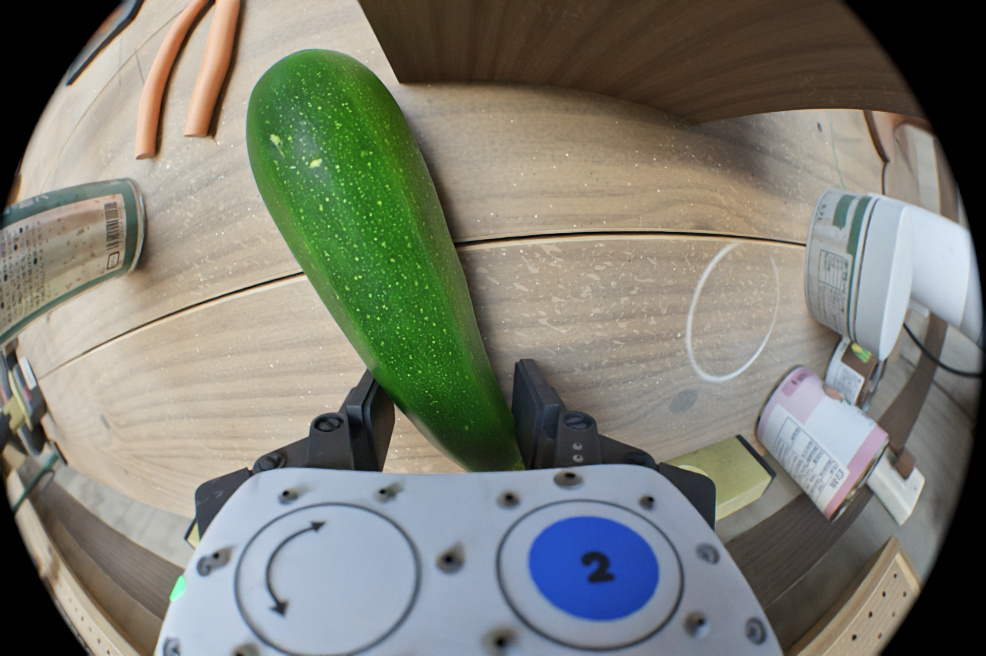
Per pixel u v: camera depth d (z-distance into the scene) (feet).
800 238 0.408
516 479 0.190
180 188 0.291
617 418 0.537
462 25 0.169
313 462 0.218
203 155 0.280
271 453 0.233
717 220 0.393
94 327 0.340
